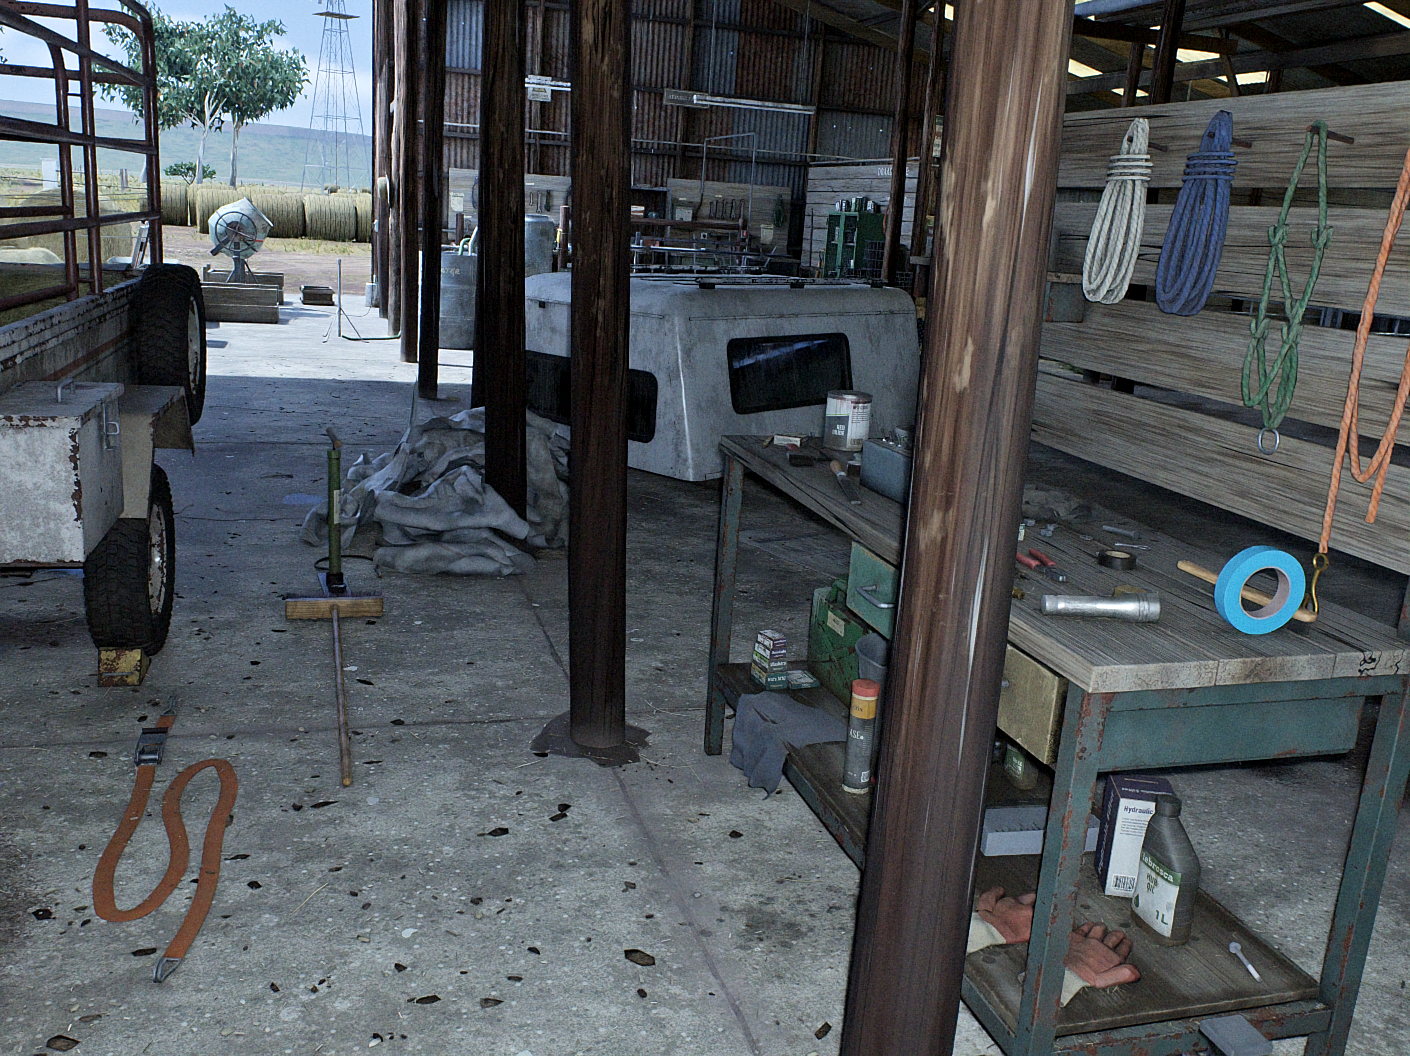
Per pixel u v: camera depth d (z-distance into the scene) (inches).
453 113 592.42
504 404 186.84
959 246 51.78
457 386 360.28
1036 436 105.26
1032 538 88.22
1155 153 90.00
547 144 605.29
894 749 58.03
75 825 105.14
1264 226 79.67
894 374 297.39
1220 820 120.63
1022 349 51.99
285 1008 83.70
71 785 111.91
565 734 129.31
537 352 264.31
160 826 105.93
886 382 294.62
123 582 130.89
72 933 90.28
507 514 185.39
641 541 206.88
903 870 58.19
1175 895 79.12
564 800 115.50
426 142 320.37
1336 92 73.95
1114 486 280.64
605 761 124.05
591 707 125.69
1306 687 68.45
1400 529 69.79
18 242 513.83
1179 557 85.74
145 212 171.90
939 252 52.82
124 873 98.46
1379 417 71.12
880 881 59.48
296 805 110.65
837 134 649.58
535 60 593.29
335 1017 83.14
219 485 224.88
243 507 210.92
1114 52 524.12
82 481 98.93
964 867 58.09
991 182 50.41
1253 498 80.79
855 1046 61.84
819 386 285.17
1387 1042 88.23
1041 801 99.00
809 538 216.20
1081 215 98.81
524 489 192.37
